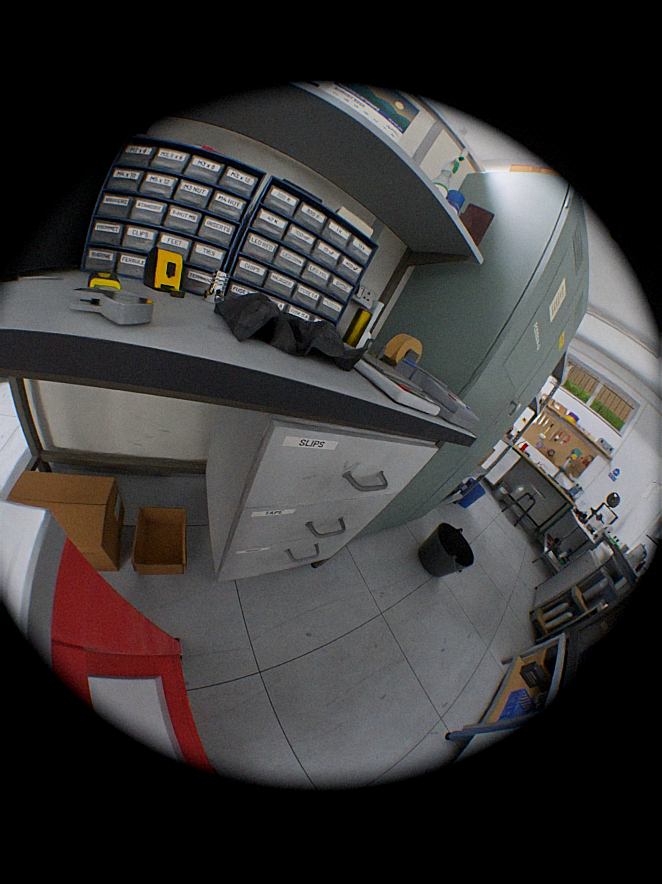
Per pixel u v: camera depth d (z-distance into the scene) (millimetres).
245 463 322
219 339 178
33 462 428
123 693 144
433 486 978
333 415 217
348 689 487
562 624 719
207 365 135
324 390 191
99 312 118
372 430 354
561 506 2116
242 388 158
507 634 833
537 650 525
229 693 372
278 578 775
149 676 228
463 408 395
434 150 353
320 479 355
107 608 58
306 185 405
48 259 133
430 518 1599
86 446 622
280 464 290
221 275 319
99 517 436
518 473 2835
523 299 383
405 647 681
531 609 1075
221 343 171
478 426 732
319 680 495
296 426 264
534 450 2649
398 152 205
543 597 1052
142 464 714
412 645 696
